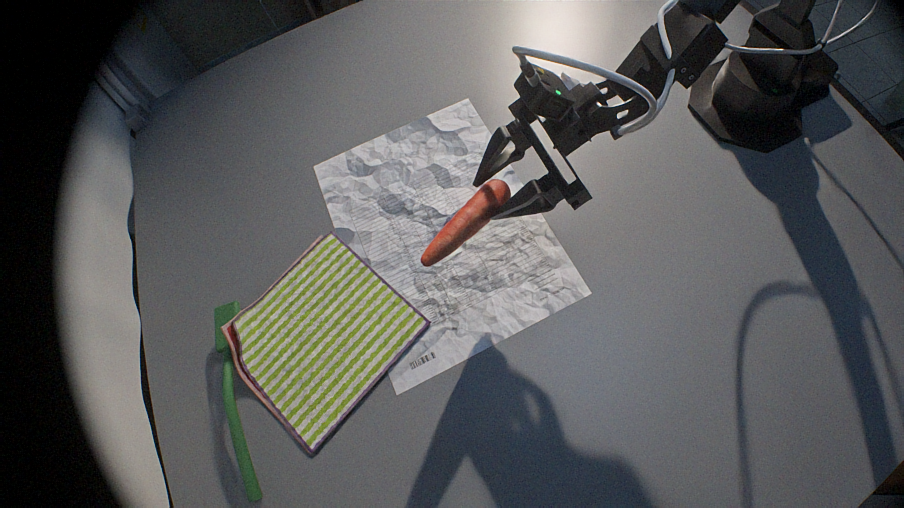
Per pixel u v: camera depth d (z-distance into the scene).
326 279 0.582
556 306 0.553
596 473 0.470
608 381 0.511
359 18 0.828
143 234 0.640
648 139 0.658
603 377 0.514
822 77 0.637
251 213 0.642
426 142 0.678
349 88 0.741
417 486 0.473
